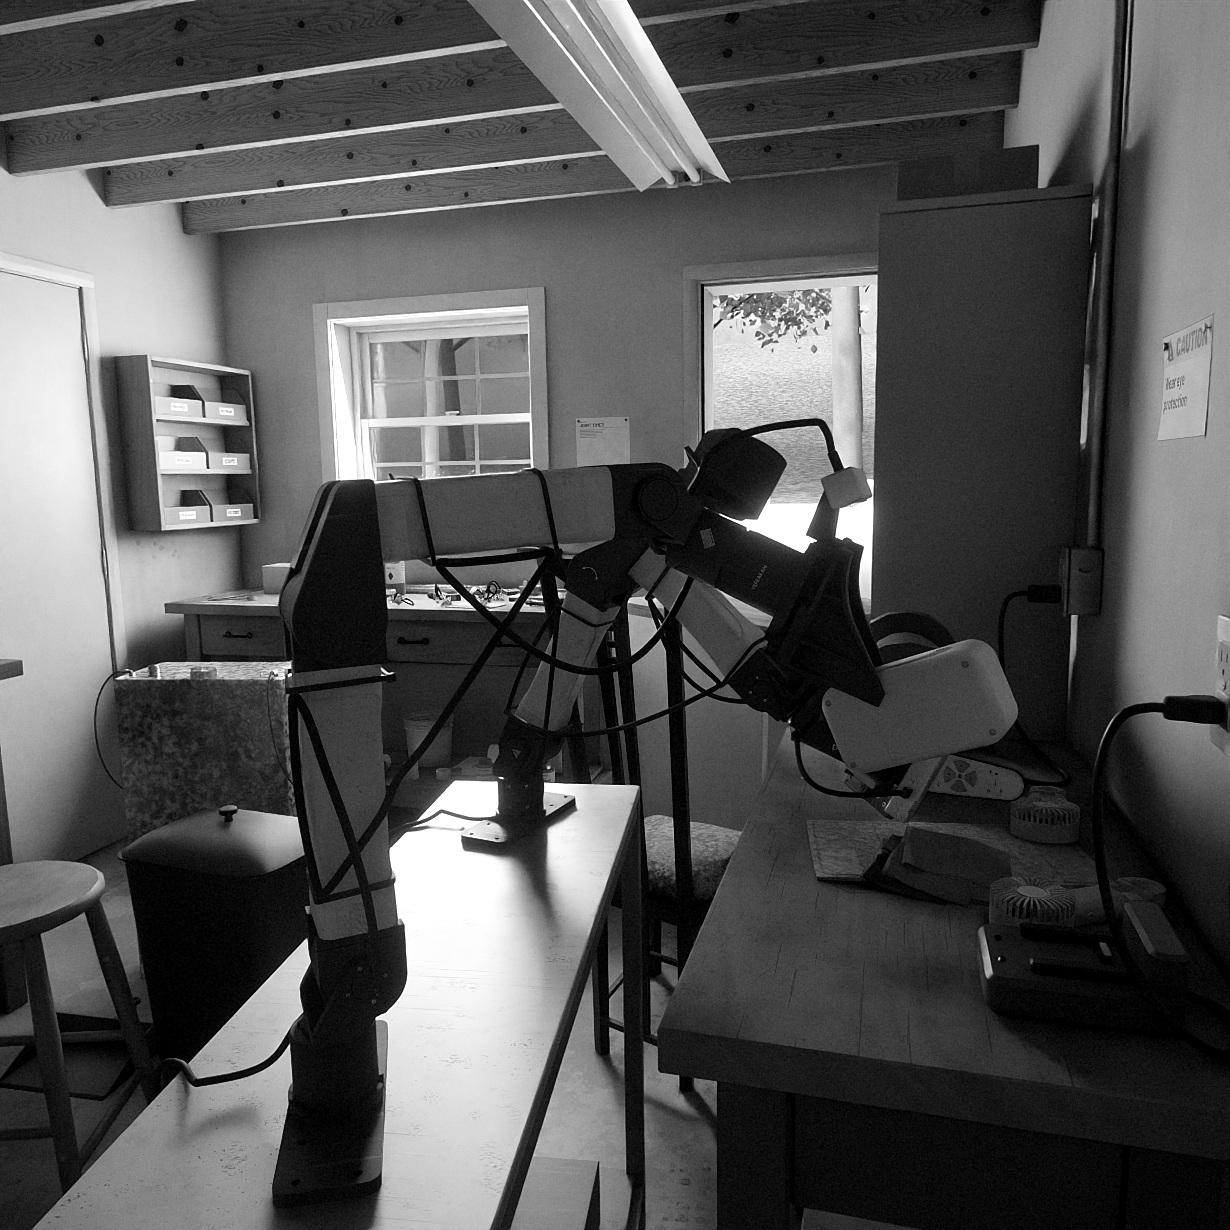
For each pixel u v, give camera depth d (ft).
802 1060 2.515
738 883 3.538
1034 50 7.807
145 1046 6.290
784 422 2.449
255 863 6.440
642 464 2.428
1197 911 3.213
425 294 12.792
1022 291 5.247
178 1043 6.919
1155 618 3.812
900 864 3.525
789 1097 2.725
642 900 6.974
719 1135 2.795
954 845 3.664
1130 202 4.396
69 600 11.211
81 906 5.512
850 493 2.366
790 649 2.426
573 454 12.542
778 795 4.503
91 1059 7.453
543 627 4.058
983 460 5.420
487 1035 2.718
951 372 5.401
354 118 9.158
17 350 10.474
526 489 2.343
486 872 3.847
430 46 7.502
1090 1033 2.560
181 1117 2.388
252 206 12.511
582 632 4.036
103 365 11.603
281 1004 2.898
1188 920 3.306
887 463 5.562
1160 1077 2.370
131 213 11.970
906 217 5.354
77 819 11.395
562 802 4.564
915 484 5.536
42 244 10.740
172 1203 2.103
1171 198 3.728
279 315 13.422
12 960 8.144
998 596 5.498
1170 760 3.562
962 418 5.419
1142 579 4.025
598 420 12.386
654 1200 5.917
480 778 11.904
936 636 5.080
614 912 9.846
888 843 3.755
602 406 12.348
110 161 9.956
